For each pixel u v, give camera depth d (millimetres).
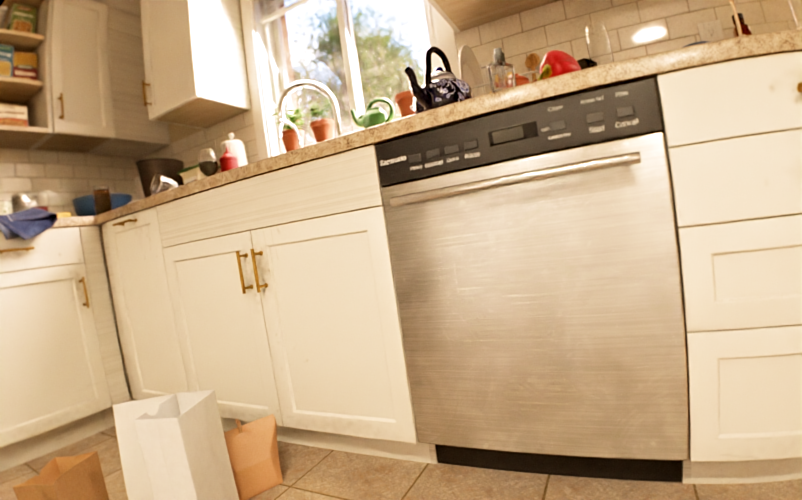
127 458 982
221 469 915
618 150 748
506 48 1406
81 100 1828
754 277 675
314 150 1047
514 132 826
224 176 1203
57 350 1417
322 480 1098
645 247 745
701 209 698
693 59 666
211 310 1320
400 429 1034
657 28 1189
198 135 2147
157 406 1029
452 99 986
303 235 1104
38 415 1316
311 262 1112
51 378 1382
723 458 714
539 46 1356
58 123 1719
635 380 776
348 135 997
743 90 643
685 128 695
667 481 848
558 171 744
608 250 775
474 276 900
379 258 1006
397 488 1018
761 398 683
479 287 898
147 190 1965
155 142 2187
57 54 1709
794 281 644
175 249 1360
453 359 944
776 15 1021
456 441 964
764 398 681
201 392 954
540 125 803
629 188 747
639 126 725
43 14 1692
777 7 1014
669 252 728
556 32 1326
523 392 879
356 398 1095
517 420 892
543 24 1341
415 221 949
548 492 908
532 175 765
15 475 1180
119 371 1620
